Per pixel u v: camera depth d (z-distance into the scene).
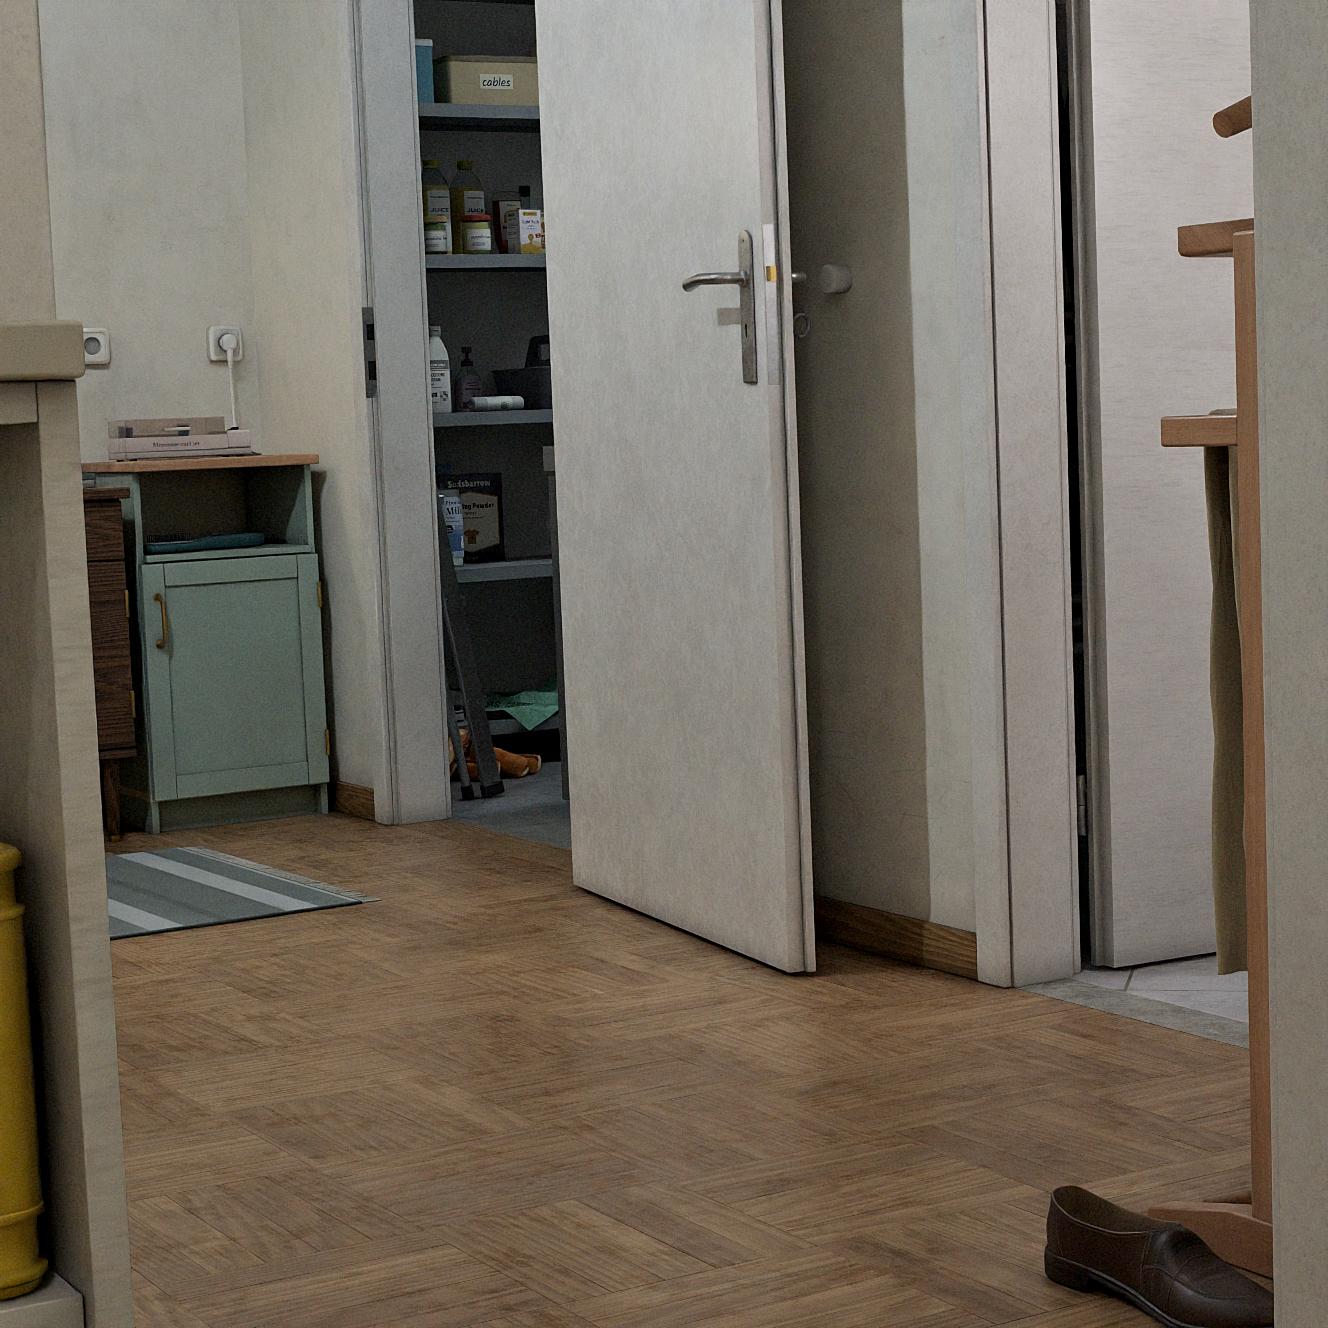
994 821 3.852
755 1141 3.109
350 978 4.128
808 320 3.992
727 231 4.007
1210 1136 3.050
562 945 4.322
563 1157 3.074
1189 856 3.991
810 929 3.993
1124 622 3.908
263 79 5.989
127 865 5.269
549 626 7.061
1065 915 3.910
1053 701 3.874
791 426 3.922
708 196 4.062
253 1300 2.609
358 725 5.827
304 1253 2.752
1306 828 2.152
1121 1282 2.498
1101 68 3.825
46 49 5.862
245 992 4.054
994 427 3.795
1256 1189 2.557
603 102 4.430
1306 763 2.146
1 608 1.203
